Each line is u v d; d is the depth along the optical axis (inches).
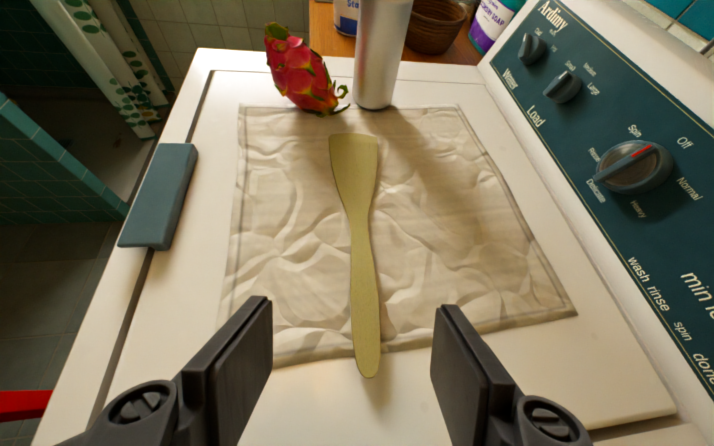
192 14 53.47
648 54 12.05
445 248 11.90
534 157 16.31
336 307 9.95
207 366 2.33
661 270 10.78
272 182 12.70
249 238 11.02
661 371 10.39
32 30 52.69
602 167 12.30
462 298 10.73
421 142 15.55
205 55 18.08
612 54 13.30
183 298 9.52
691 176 10.38
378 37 12.89
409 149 15.11
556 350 10.11
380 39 12.95
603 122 13.26
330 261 10.92
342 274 10.68
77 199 42.61
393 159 14.52
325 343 9.26
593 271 12.21
